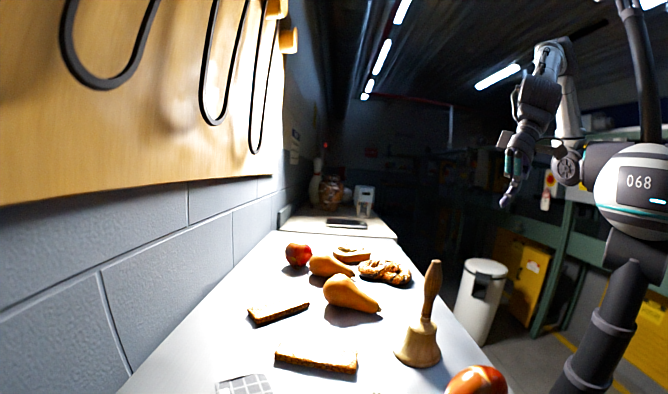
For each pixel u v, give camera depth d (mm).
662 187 157
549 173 1314
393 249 862
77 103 132
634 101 2191
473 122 6528
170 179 304
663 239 176
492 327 1565
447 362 298
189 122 335
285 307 419
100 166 174
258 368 275
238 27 395
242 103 541
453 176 3021
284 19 770
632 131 676
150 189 278
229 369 263
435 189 4546
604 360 235
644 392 434
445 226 3139
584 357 280
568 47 276
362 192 1448
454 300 2051
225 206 544
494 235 2667
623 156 235
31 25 60
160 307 294
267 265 637
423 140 6615
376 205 6864
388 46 3192
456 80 4235
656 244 193
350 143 6630
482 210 2395
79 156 146
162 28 218
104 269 193
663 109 1578
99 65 145
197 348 287
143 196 264
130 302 231
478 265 1389
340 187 1655
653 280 187
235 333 342
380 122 6550
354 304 434
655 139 200
